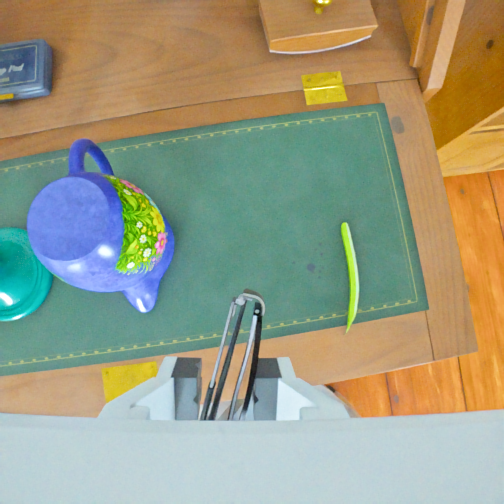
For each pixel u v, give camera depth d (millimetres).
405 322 320
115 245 209
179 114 340
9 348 311
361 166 336
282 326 317
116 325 315
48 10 353
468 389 1046
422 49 329
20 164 332
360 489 54
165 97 342
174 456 61
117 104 341
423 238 329
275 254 325
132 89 343
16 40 349
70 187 206
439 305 322
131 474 56
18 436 63
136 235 223
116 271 222
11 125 337
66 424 68
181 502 51
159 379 102
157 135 337
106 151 334
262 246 326
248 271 323
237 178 333
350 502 51
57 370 310
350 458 61
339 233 328
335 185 333
